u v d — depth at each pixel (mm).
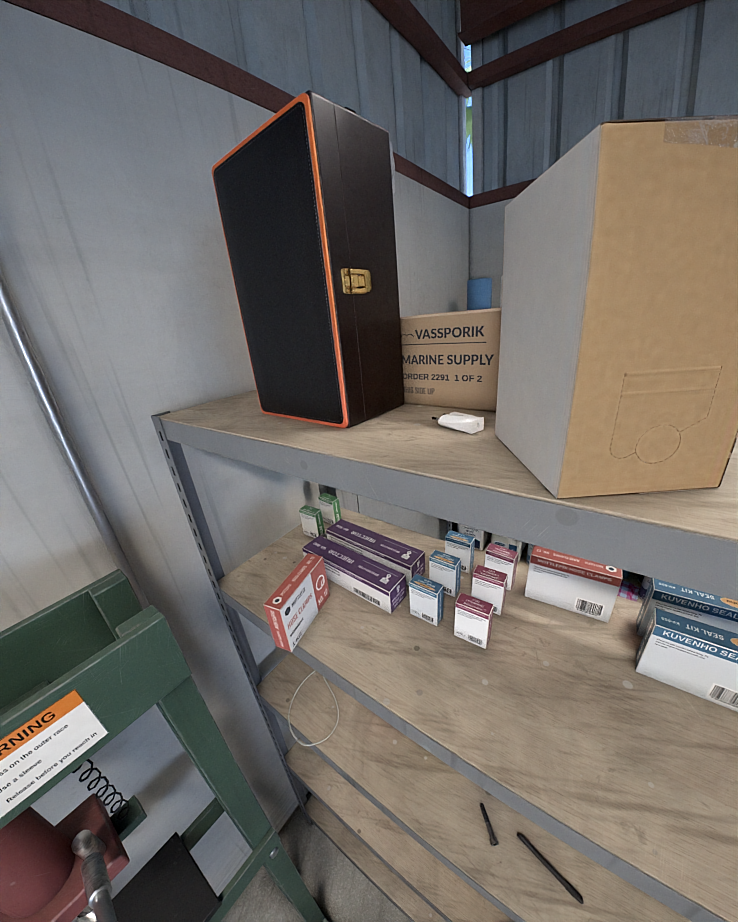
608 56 1235
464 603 567
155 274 643
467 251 1785
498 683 514
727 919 260
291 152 333
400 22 1120
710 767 371
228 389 813
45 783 337
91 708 366
